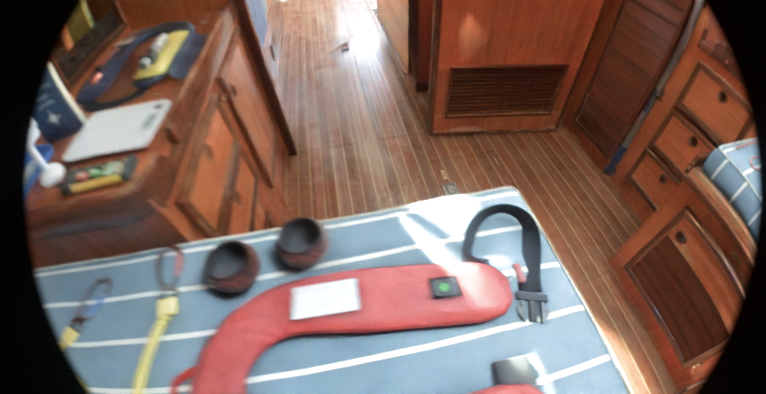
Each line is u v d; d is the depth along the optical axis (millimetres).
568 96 1598
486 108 1659
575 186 1521
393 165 1661
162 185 525
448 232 576
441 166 1644
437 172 1617
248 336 440
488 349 444
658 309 983
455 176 1594
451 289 470
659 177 1211
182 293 513
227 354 423
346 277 497
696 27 909
